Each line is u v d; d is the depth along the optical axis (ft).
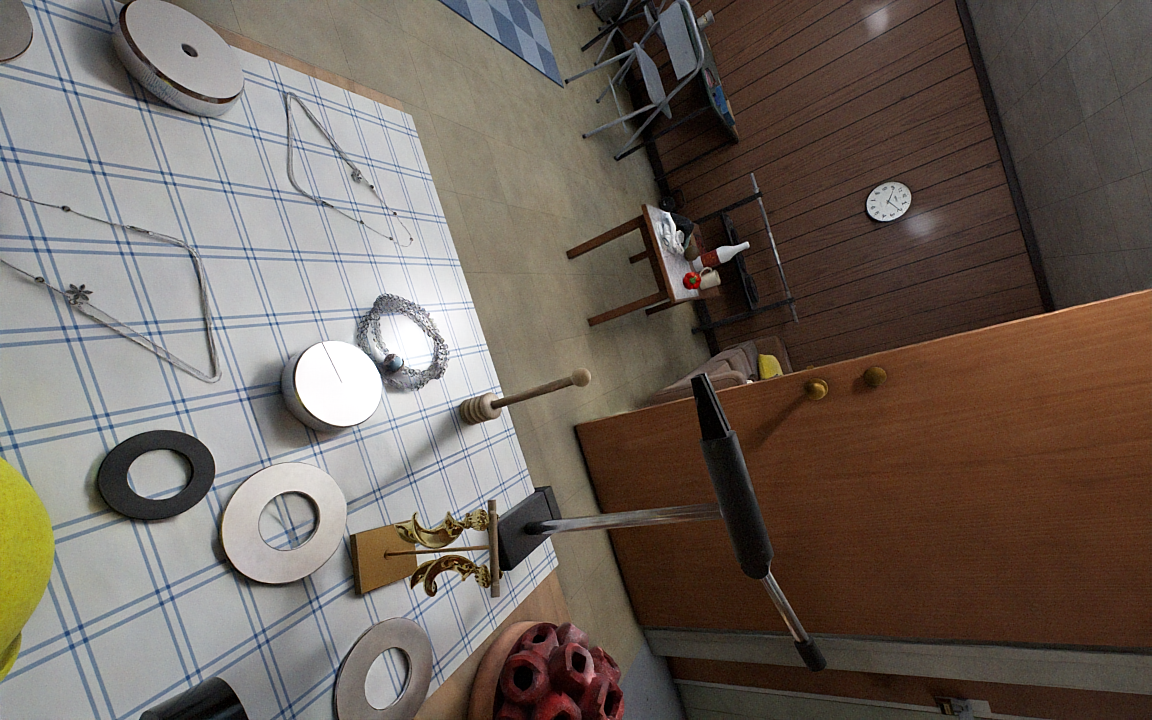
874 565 4.707
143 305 0.658
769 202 11.636
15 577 0.388
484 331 5.234
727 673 6.290
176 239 0.709
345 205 0.986
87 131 0.655
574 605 5.333
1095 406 3.689
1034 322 3.775
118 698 0.546
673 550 5.825
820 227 11.192
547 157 7.656
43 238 0.591
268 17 3.938
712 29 11.549
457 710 0.908
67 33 0.664
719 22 11.444
